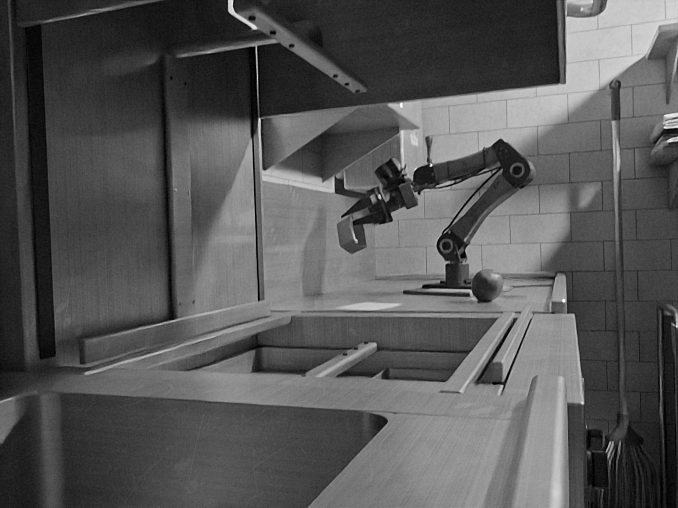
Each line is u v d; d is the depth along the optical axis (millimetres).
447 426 481
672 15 1984
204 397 601
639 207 2034
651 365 2037
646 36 2011
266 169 1550
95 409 632
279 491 563
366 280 2222
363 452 428
